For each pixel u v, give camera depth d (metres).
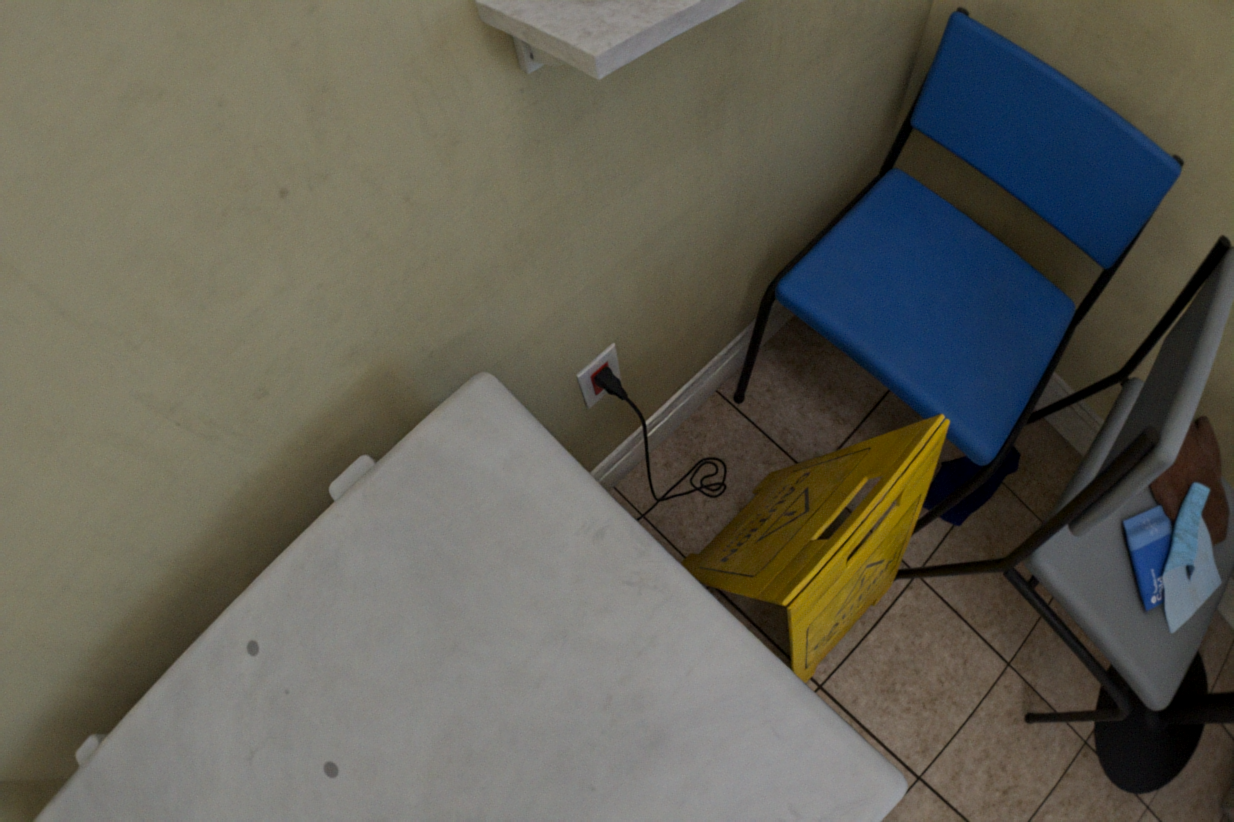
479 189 0.493
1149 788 0.907
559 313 0.727
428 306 0.550
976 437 0.837
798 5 0.602
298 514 0.601
